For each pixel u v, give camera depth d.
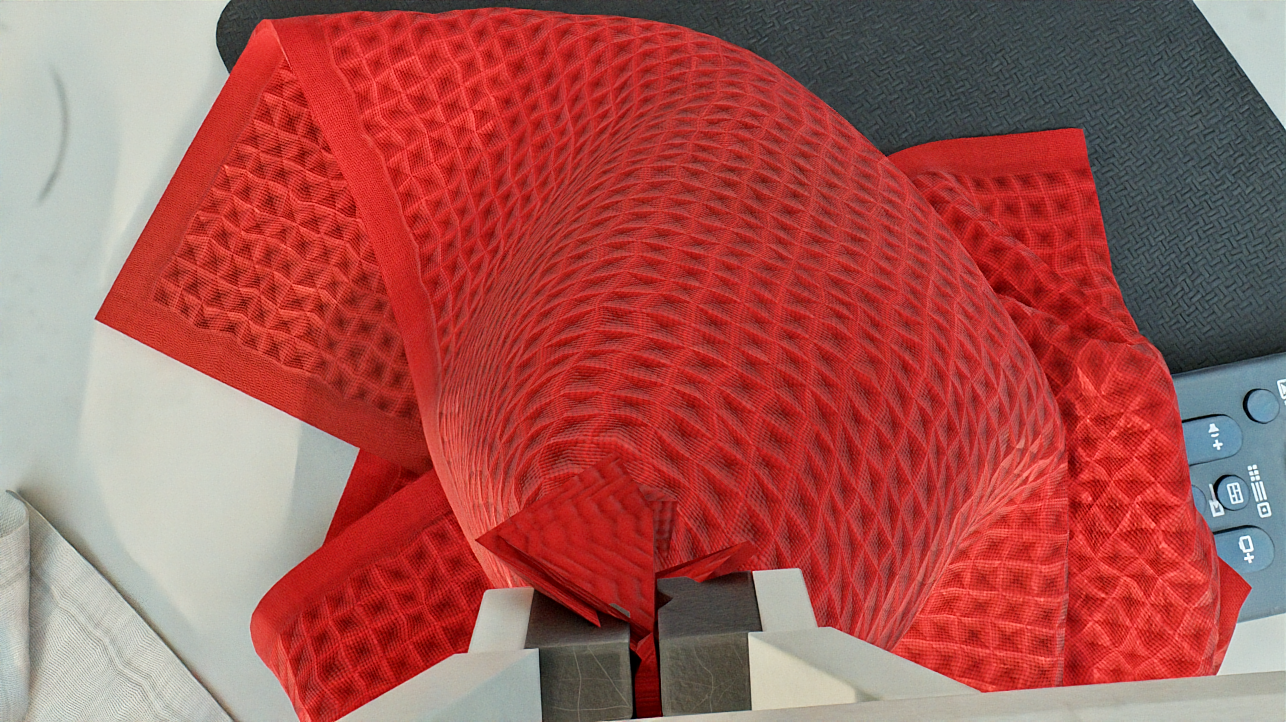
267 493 0.342
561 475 0.167
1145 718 0.093
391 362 0.342
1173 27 0.357
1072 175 0.343
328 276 0.351
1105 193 0.346
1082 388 0.290
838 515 0.197
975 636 0.284
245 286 0.354
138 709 0.329
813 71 0.360
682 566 0.145
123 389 0.352
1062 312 0.310
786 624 0.131
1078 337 0.294
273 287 0.353
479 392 0.239
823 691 0.120
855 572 0.198
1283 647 0.318
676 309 0.216
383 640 0.308
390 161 0.352
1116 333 0.302
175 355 0.350
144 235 0.360
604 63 0.335
